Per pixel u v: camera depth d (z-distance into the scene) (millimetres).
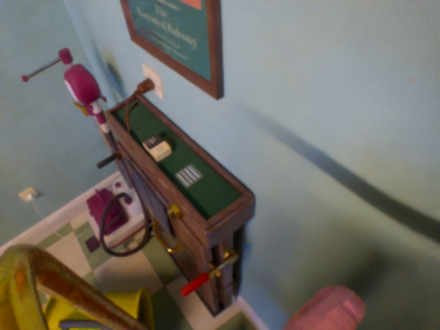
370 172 326
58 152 1591
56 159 1614
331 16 267
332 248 476
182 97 670
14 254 168
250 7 351
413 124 263
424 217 310
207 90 523
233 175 668
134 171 914
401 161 290
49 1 1126
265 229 679
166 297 1532
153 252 1696
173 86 680
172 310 1487
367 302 481
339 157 357
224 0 383
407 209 317
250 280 1035
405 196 309
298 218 523
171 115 799
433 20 222
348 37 265
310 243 531
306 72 332
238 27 389
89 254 1793
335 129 339
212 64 460
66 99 1419
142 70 802
